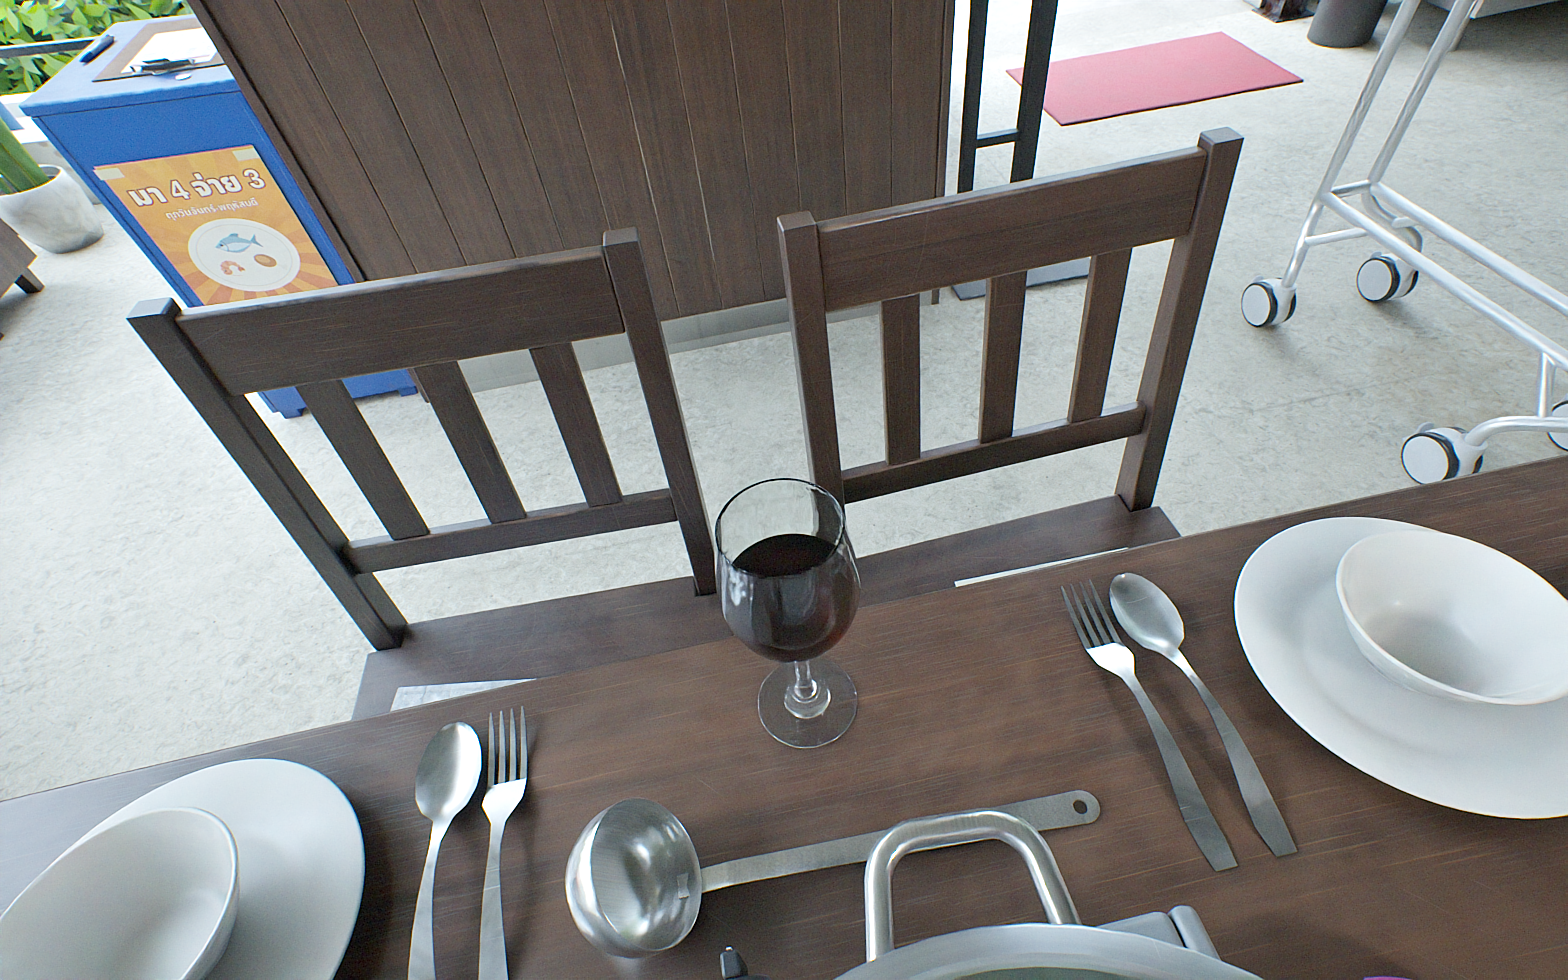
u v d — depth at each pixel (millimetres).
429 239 1649
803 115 1618
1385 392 1686
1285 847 426
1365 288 1882
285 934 437
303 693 1416
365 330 677
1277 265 2016
